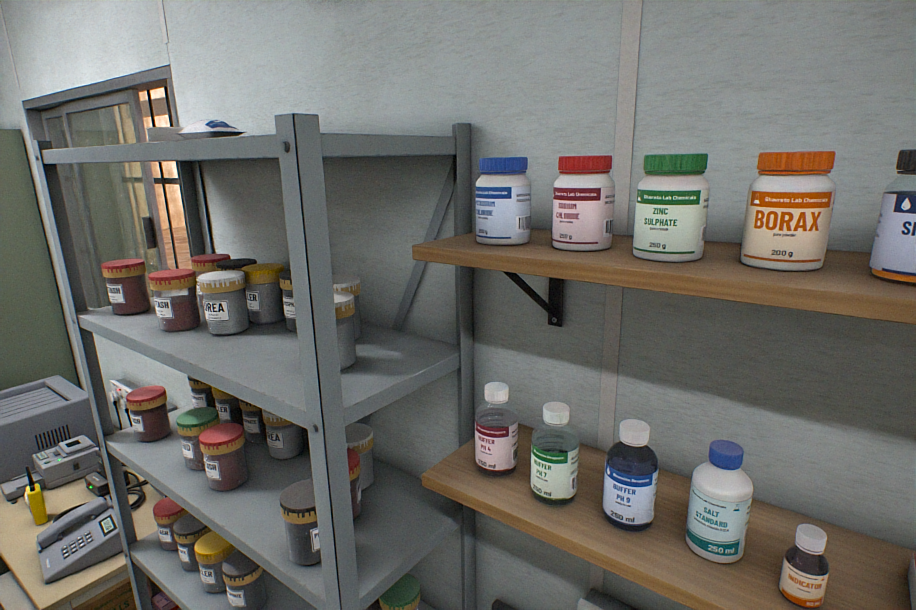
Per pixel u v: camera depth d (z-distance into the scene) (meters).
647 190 0.547
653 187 0.541
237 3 1.149
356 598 0.809
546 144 0.791
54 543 1.529
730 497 0.581
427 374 0.871
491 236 0.672
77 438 1.955
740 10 0.609
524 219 0.672
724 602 0.554
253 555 0.936
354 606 0.808
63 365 2.383
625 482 0.640
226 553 1.236
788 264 0.495
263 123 1.189
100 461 1.803
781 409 0.679
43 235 2.254
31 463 1.934
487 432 0.757
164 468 1.183
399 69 0.925
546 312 0.856
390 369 0.867
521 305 0.882
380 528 0.977
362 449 1.060
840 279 0.465
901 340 0.589
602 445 0.848
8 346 2.216
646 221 0.554
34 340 2.284
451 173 0.897
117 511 1.362
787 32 0.588
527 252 0.625
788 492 0.696
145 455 1.237
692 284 0.494
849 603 0.550
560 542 0.659
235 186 1.314
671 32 0.657
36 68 1.913
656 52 0.672
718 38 0.629
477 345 0.959
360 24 0.955
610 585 0.902
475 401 0.993
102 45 1.568
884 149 0.561
